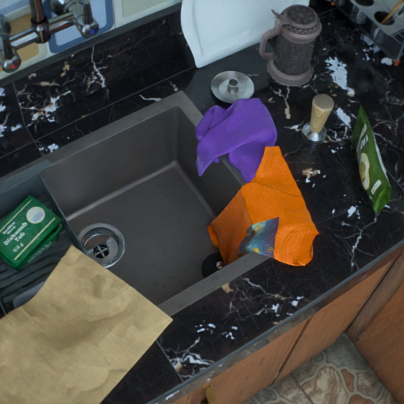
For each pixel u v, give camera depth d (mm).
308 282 1153
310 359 1862
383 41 1394
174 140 1459
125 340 1076
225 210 1341
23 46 1068
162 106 1353
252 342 1089
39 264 1226
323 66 1440
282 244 1165
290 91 1393
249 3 1402
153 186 1494
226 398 1547
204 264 1377
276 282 1151
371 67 1449
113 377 1043
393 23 1351
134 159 1425
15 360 1044
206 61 1416
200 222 1448
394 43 1495
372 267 1195
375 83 1422
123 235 1426
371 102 1390
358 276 1178
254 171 1267
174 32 1368
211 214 1458
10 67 1034
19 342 1060
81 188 1390
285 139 1322
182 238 1426
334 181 1272
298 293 1141
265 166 1262
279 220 1190
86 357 1055
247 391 1651
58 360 1047
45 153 1279
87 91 1354
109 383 1037
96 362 1053
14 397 1012
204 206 1469
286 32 1286
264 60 1440
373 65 1453
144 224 1442
